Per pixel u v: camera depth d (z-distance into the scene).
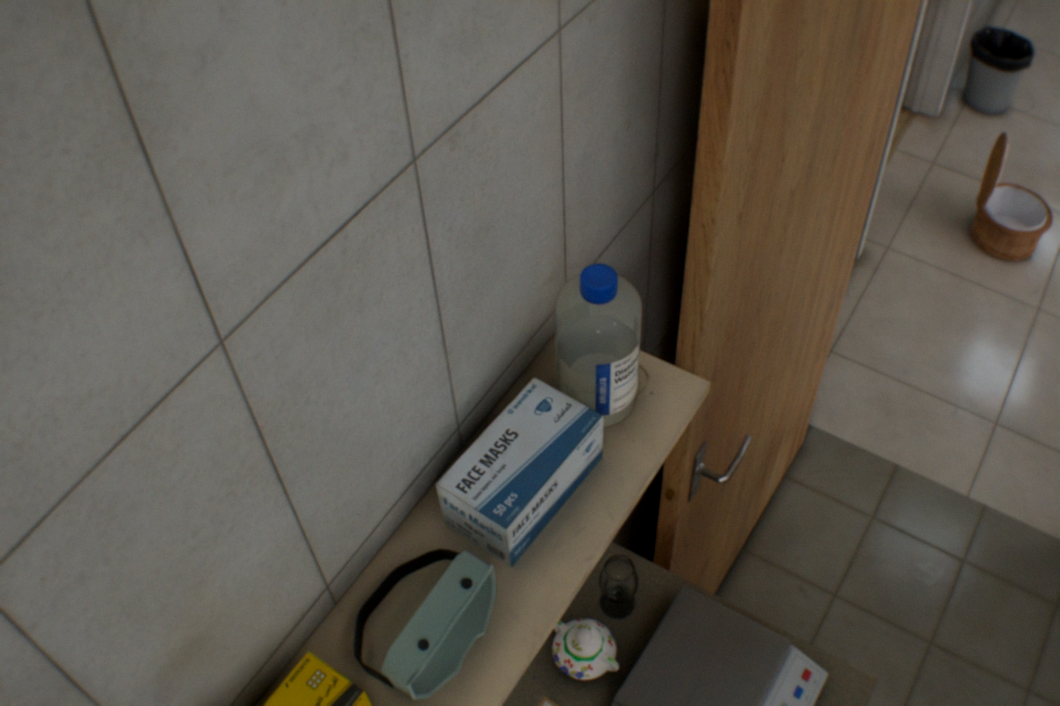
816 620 2.730
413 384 1.048
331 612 1.086
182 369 0.721
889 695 2.583
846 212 2.113
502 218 1.070
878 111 1.974
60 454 0.644
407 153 0.863
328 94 0.738
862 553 2.856
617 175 1.303
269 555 0.932
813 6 1.281
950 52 3.905
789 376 2.337
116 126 0.577
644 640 1.778
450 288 1.033
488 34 0.895
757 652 1.669
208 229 0.686
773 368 2.107
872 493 2.984
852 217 2.205
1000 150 3.399
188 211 0.661
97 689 0.775
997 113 4.167
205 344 0.733
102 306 0.627
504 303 1.162
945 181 3.890
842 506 2.959
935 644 2.668
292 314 0.814
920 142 4.050
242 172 0.692
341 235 0.829
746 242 1.476
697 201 1.294
